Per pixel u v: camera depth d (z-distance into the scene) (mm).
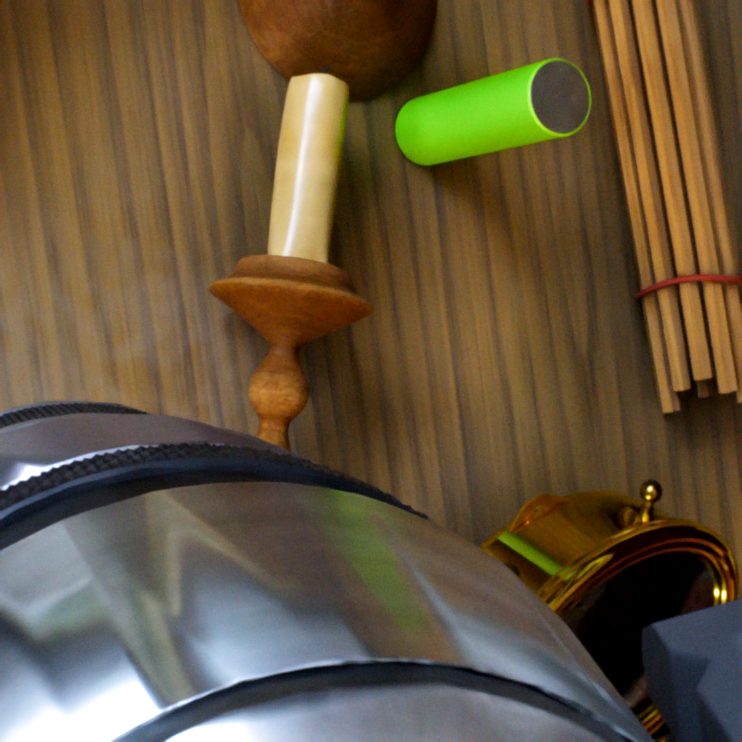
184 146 398
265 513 85
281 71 410
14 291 378
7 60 377
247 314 383
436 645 71
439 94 412
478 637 74
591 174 458
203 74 401
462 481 439
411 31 420
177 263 398
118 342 391
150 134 394
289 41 405
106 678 70
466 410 439
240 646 70
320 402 417
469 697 69
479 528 441
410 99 429
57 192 383
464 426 439
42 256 381
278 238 385
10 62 377
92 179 387
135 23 392
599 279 460
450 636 73
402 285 429
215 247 403
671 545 410
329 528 84
